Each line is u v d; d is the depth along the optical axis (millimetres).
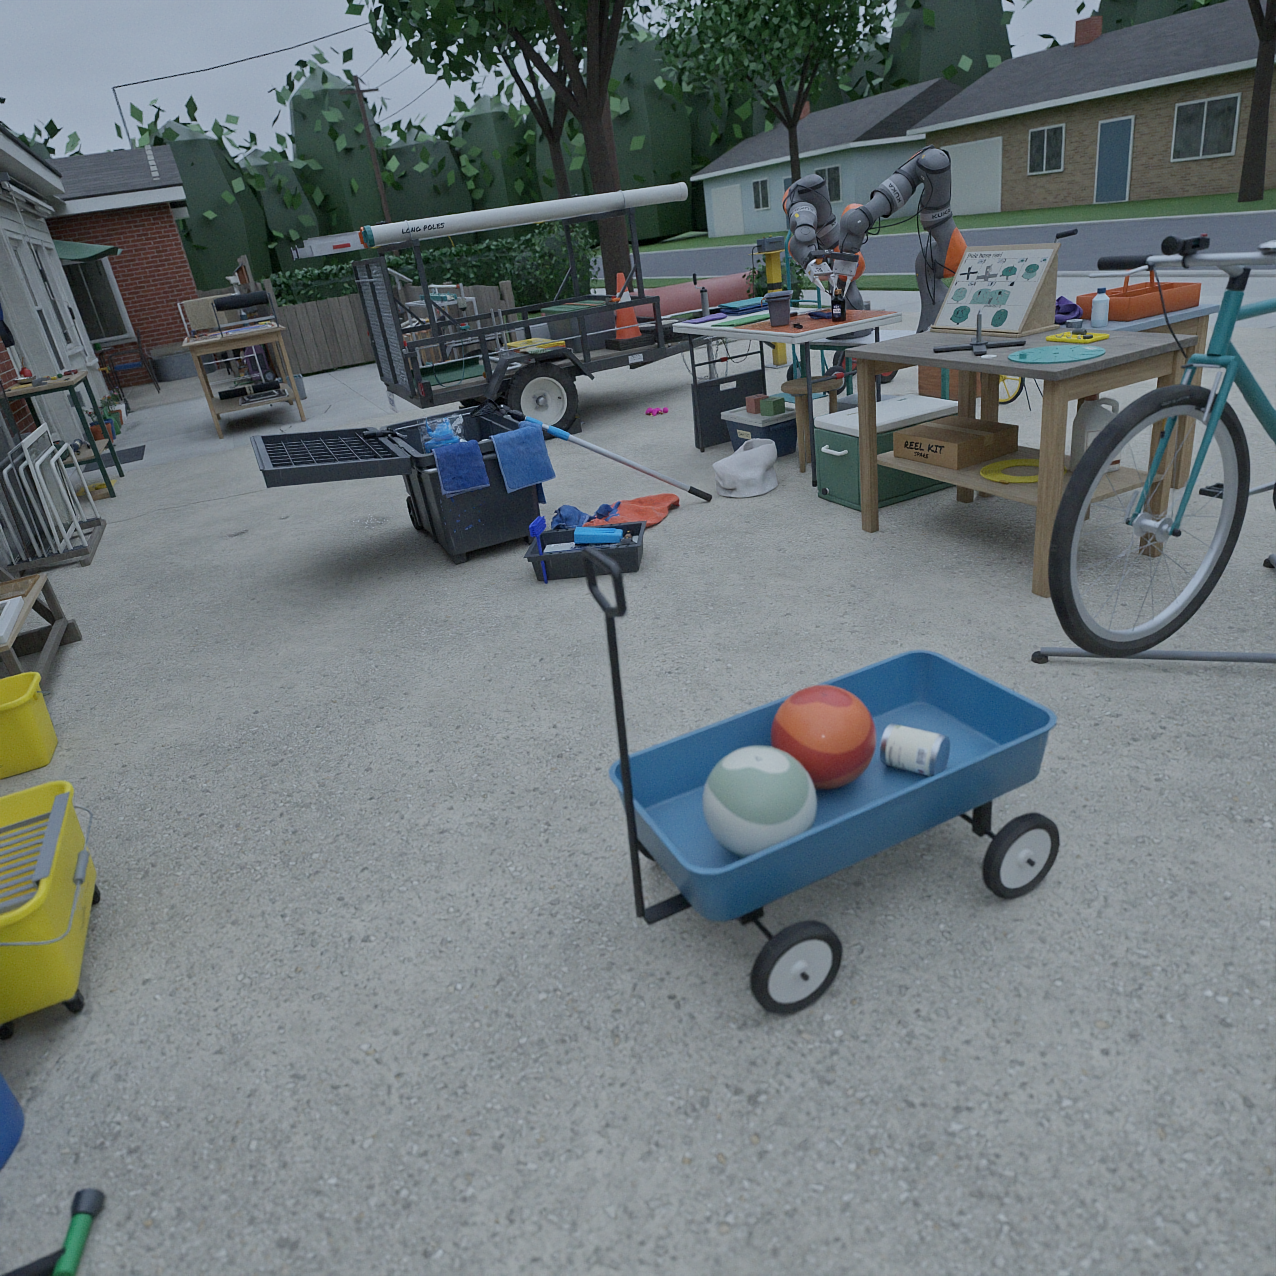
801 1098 1409
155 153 14836
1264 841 1773
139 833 2366
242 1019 1719
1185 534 3213
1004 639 2686
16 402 6530
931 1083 1400
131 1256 1314
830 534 3710
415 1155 1409
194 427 9165
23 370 6600
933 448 3348
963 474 3224
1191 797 1924
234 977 1827
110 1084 1615
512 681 2882
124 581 4504
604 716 2596
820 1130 1355
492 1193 1335
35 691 2770
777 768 1554
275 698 3010
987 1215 1208
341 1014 1698
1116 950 1583
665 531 4035
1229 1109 1291
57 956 1697
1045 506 2786
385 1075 1557
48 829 1840
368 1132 1457
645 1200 1294
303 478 3514
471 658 3085
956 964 1607
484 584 3734
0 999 1669
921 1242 1189
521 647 3111
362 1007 1707
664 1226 1256
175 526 5407
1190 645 2503
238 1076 1595
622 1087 1472
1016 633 2710
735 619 3079
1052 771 2075
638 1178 1326
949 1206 1226
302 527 4967
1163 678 2368
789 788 1539
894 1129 1340
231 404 8557
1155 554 3061
